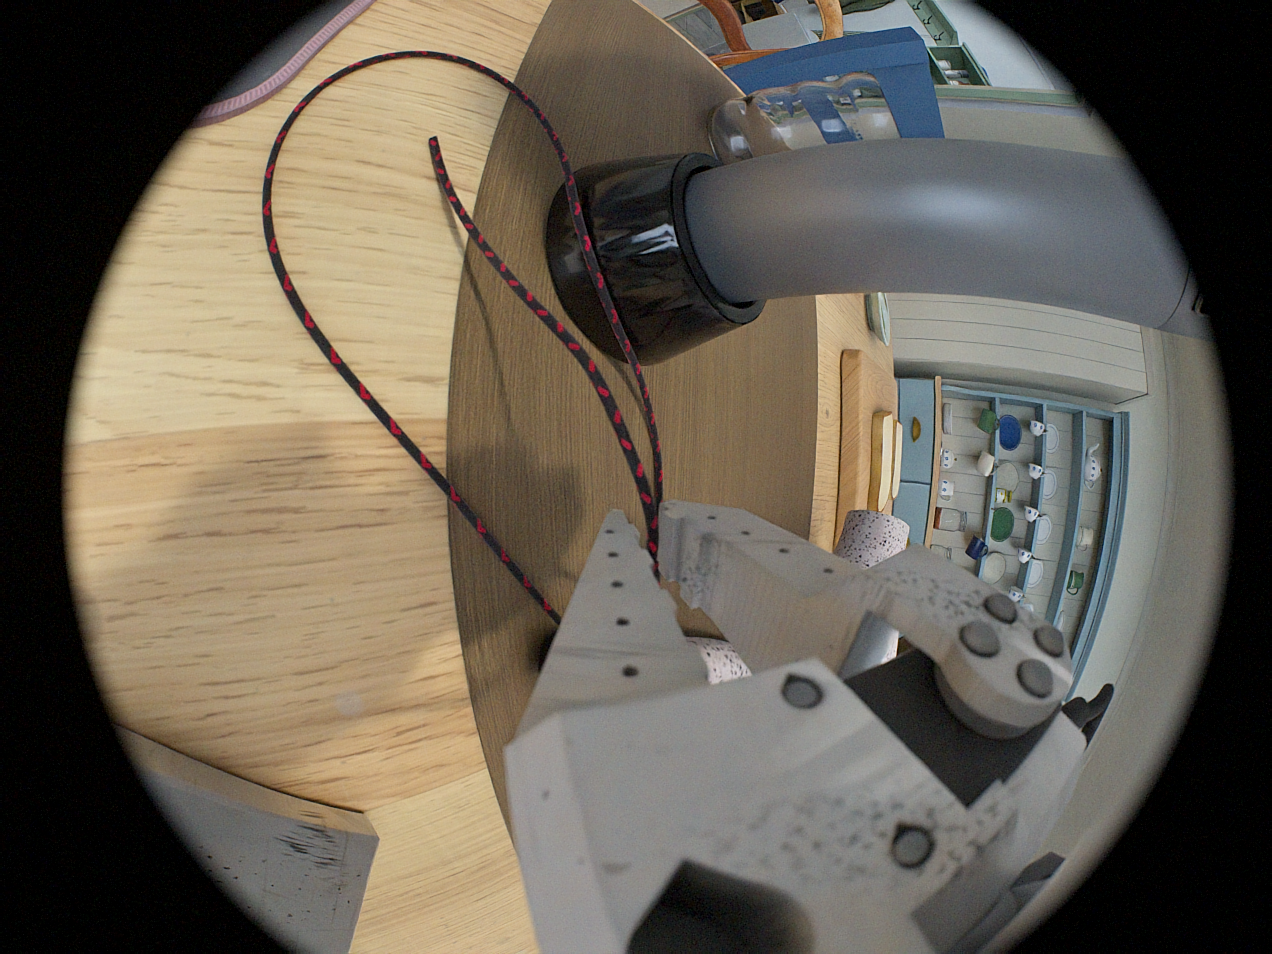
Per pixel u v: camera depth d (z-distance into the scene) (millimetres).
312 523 68
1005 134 776
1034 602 1376
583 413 126
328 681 69
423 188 72
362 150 55
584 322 116
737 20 419
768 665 68
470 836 99
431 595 93
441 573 96
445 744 95
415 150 66
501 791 110
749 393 208
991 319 1165
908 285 78
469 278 90
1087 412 1034
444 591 96
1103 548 973
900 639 481
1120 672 859
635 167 92
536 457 115
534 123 89
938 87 786
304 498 66
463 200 82
